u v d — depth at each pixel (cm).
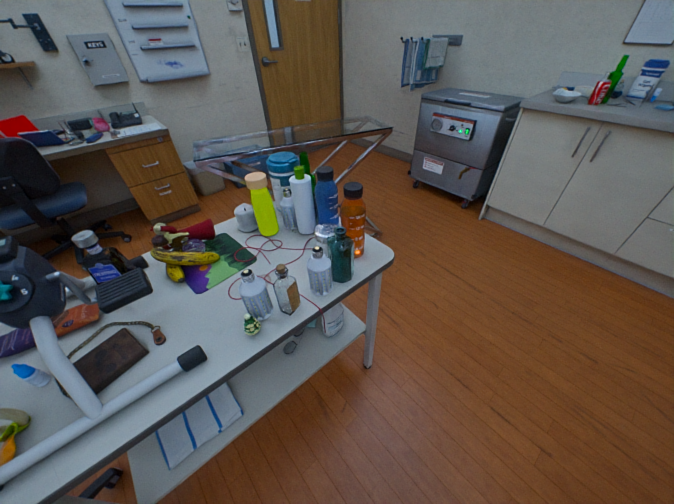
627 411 108.6
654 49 146.5
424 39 206.9
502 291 160.1
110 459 42.2
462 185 219.7
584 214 162.5
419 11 230.4
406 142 304.7
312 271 60.1
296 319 60.7
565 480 92.7
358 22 279.7
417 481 94.1
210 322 60.6
